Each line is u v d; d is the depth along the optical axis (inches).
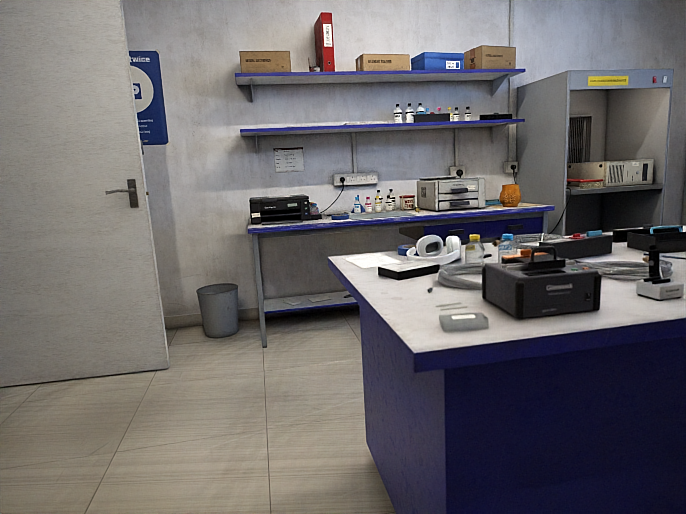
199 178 127.20
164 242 128.34
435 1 131.09
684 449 40.74
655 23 145.05
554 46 140.06
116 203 96.23
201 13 120.31
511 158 143.09
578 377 37.27
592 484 39.45
